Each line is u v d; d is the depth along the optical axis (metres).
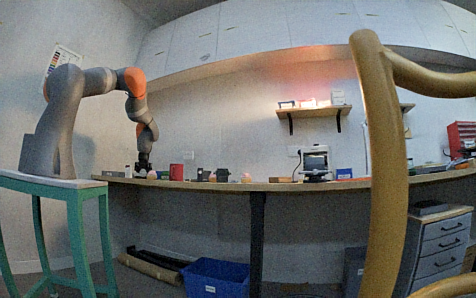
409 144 1.020
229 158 1.485
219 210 1.448
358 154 1.161
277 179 0.893
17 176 0.292
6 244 0.433
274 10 1.245
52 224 0.861
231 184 0.839
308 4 1.155
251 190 0.804
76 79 0.508
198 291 0.939
